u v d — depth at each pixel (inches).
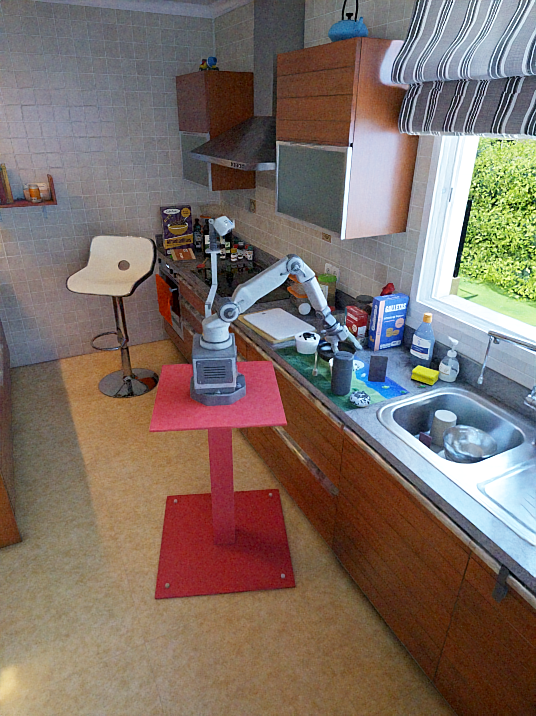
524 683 49.26
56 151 132.36
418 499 57.75
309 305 102.68
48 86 125.53
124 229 149.21
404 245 85.09
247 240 145.78
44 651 71.21
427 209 78.40
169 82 138.03
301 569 84.52
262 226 134.65
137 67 132.89
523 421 67.21
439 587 58.68
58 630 74.13
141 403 132.83
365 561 73.73
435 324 82.09
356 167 74.15
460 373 78.14
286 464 94.15
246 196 140.34
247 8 118.31
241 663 69.89
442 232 80.71
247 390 75.95
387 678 68.20
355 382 76.90
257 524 93.09
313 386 76.09
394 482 62.82
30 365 152.39
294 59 80.31
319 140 78.44
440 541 56.81
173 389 76.03
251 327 95.84
